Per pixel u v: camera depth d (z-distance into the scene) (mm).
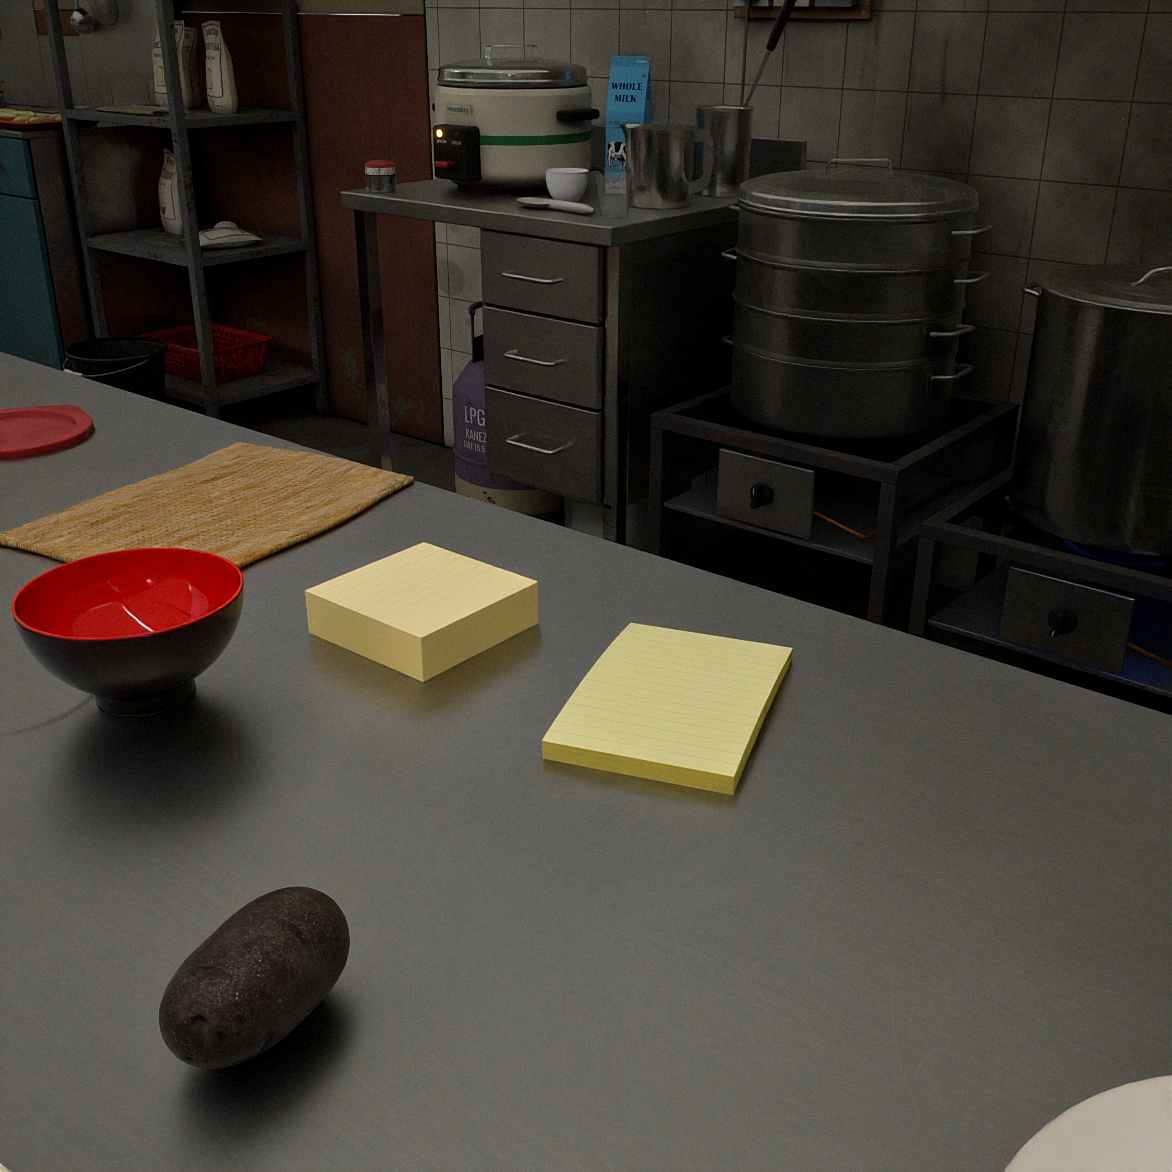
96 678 663
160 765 660
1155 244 2414
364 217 2716
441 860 588
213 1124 449
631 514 2724
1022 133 2509
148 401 1263
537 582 802
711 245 2540
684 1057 479
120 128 3973
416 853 592
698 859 589
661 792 640
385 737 686
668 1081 468
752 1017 498
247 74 3888
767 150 2763
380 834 606
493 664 763
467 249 3542
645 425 2526
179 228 3985
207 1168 432
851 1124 450
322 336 4040
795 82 2775
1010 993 511
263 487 1029
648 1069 473
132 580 756
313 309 3986
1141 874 581
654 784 646
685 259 2484
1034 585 2070
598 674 723
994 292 2644
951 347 2323
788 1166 434
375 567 821
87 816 618
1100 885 574
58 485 1042
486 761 665
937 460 2280
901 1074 472
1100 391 1968
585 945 535
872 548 2310
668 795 637
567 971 521
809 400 2293
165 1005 454
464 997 507
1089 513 2039
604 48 3054
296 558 907
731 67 2860
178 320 4308
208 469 1064
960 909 558
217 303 4352
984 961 528
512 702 721
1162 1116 398
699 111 2602
